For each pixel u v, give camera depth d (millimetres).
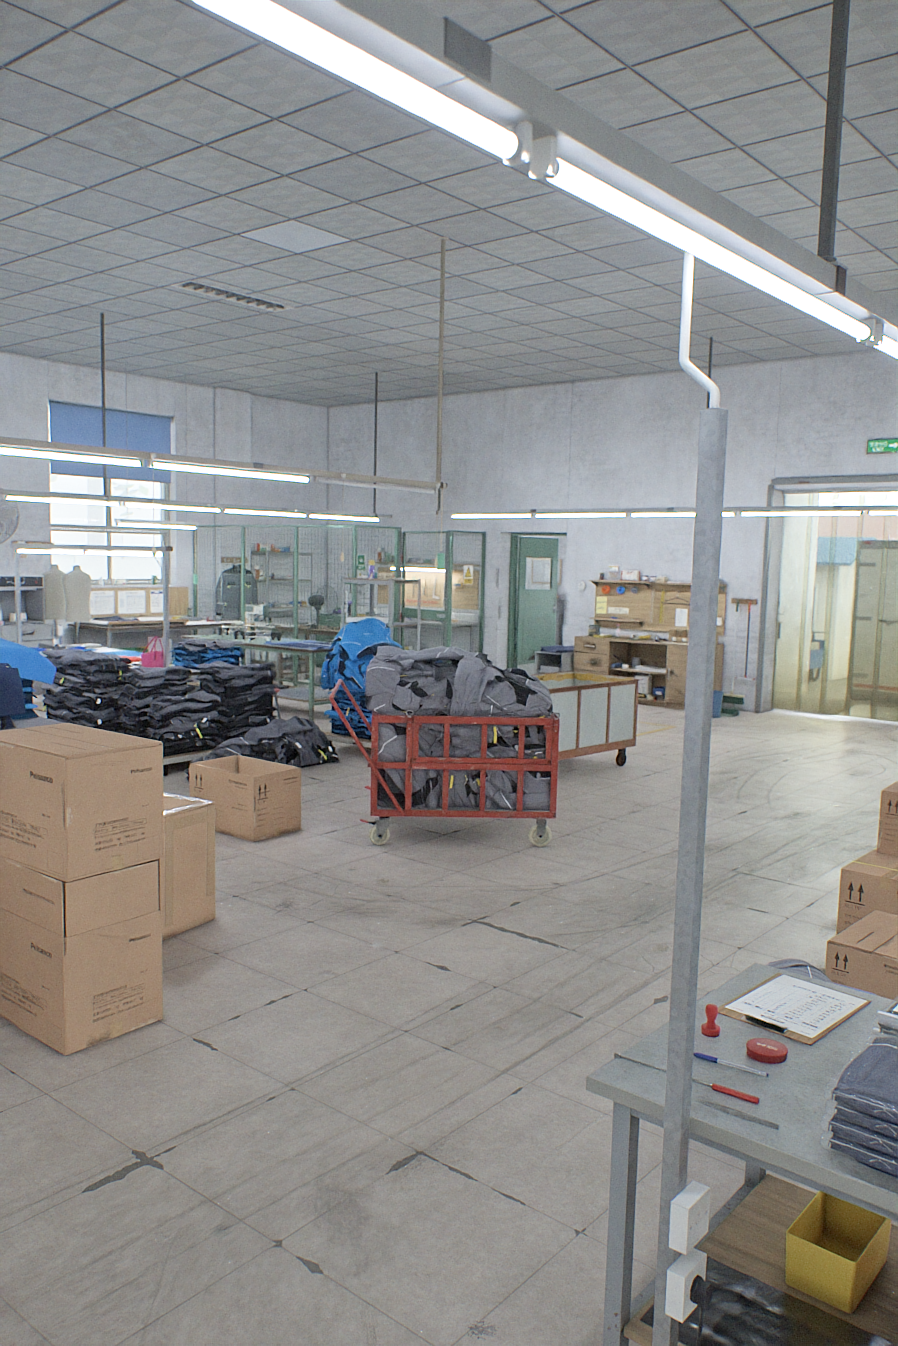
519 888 5598
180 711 8259
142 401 13983
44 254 8297
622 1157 2075
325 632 13323
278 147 5992
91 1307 2435
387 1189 2915
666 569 13001
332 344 11610
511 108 1229
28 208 7176
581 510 11865
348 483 7120
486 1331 2389
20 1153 3046
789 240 1836
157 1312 2424
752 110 5355
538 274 8549
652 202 1541
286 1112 3304
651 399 12954
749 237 1716
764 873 5971
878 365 11217
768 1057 2132
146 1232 2707
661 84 5087
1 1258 2595
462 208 6970
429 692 6304
